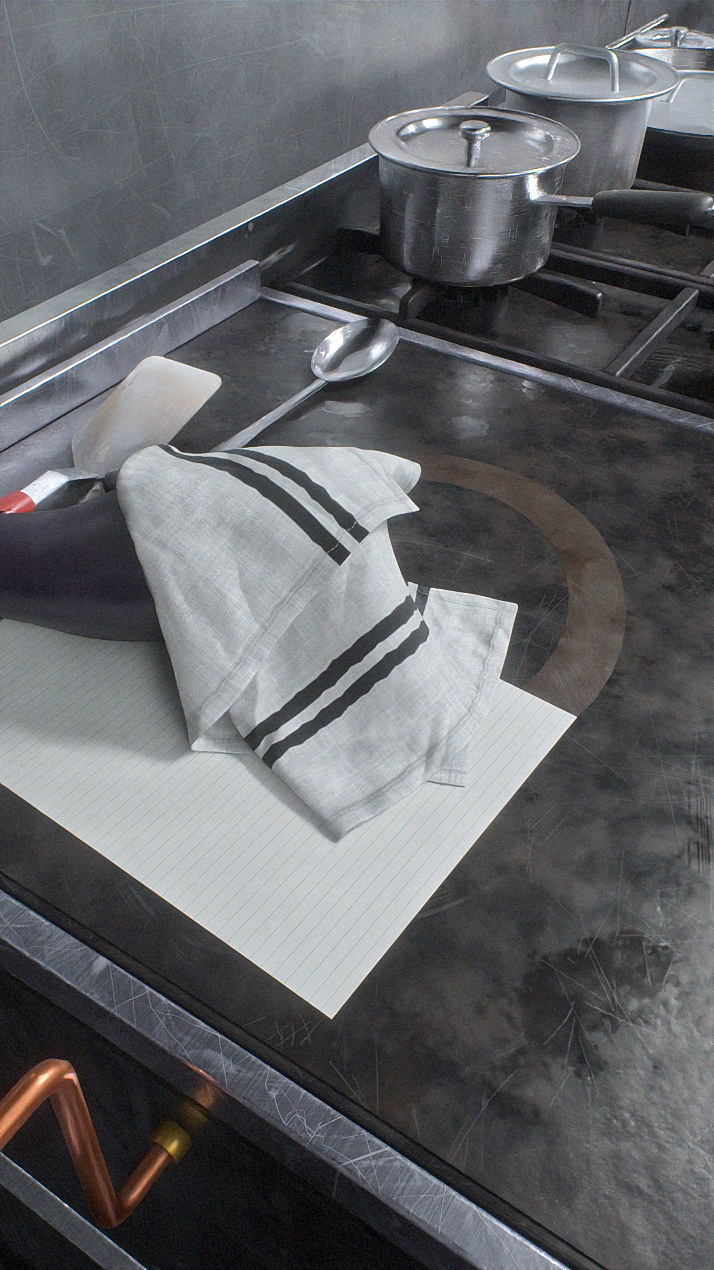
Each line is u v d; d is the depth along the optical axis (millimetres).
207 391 845
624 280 1097
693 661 661
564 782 586
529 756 599
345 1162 433
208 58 1036
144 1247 713
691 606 701
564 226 1199
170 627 573
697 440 857
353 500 581
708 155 1328
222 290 989
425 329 991
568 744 607
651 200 869
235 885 532
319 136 1234
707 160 1335
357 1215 451
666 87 1102
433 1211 420
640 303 1126
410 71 1347
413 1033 475
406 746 586
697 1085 460
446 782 582
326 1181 447
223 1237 588
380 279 1164
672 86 1098
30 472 808
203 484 581
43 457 824
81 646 662
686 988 494
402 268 1014
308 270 1086
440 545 747
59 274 975
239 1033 475
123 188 1004
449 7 1369
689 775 591
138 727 611
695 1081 462
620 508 784
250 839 553
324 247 1133
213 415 876
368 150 1160
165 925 514
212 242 975
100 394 900
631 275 1090
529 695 635
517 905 526
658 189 1269
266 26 1090
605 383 920
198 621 571
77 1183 718
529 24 1571
